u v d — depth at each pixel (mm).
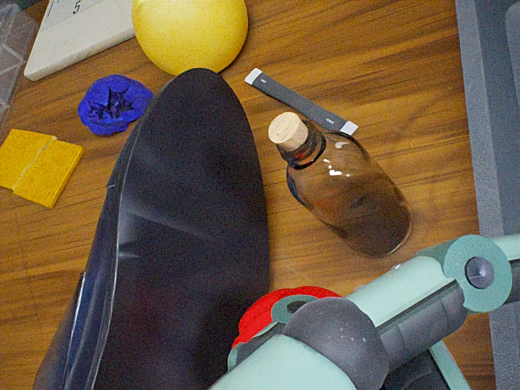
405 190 344
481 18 311
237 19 457
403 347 108
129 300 300
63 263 485
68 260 484
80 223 498
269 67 458
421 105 366
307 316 107
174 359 314
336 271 345
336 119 389
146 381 305
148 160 319
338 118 389
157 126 328
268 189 402
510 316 233
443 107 356
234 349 135
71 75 623
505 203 258
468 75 294
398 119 370
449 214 323
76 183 527
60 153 555
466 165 331
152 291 307
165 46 450
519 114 316
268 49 469
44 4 744
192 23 439
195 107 350
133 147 315
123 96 504
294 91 431
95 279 314
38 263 504
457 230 316
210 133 353
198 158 342
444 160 340
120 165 317
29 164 576
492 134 273
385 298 110
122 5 606
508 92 311
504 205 257
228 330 335
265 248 360
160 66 473
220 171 350
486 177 265
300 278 356
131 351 300
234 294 339
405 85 379
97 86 494
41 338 458
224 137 359
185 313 319
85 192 514
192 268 324
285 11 479
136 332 301
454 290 112
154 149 323
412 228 331
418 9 403
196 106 351
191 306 321
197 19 439
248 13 505
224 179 351
